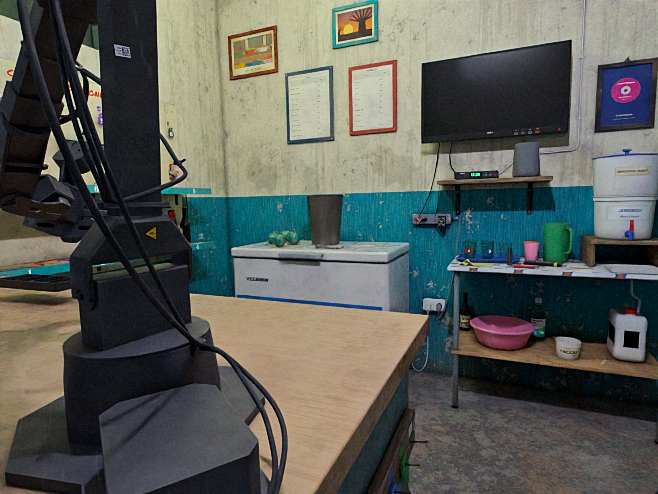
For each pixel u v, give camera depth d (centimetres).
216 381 38.3
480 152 229.7
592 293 215.4
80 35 40.0
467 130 220.8
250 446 24.1
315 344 56.4
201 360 35.7
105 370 31.2
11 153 44.8
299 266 220.6
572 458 169.1
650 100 195.0
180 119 259.5
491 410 208.7
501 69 210.7
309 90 266.4
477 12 222.2
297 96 270.4
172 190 221.0
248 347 55.9
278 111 278.8
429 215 241.3
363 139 256.6
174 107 252.8
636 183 180.4
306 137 271.1
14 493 28.3
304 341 57.8
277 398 41.1
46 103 18.4
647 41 194.1
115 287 33.3
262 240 296.2
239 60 285.9
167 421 27.1
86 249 32.1
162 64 245.0
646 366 183.1
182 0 258.5
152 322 36.4
